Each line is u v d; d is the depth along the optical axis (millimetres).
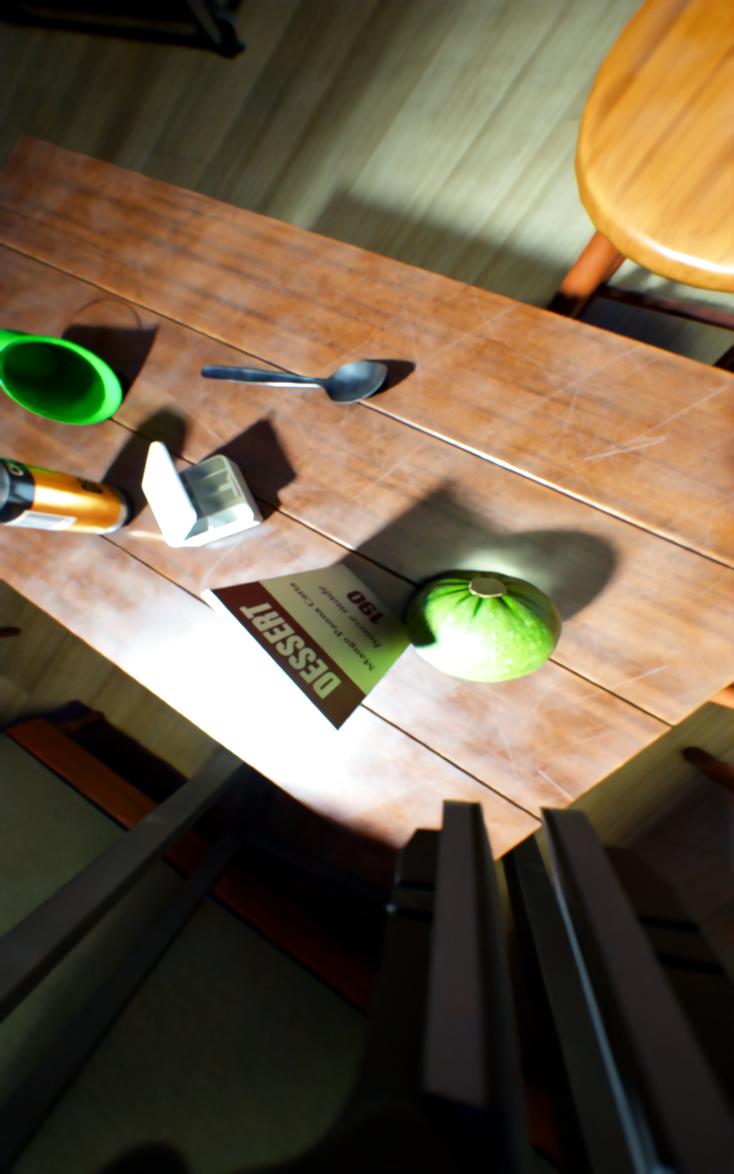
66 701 955
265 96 760
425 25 674
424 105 679
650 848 621
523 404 242
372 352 267
